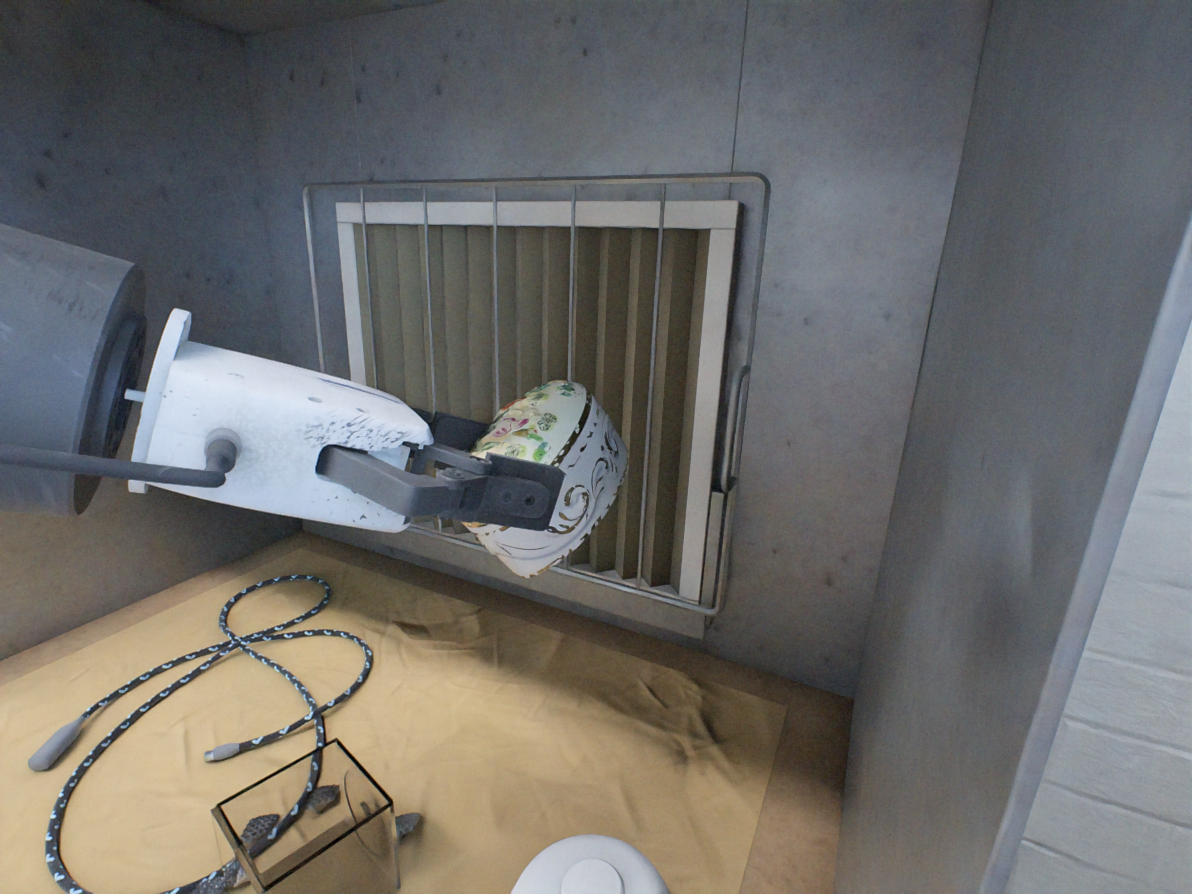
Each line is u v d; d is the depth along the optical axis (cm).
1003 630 10.4
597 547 65.2
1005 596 10.7
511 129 59.6
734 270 52.2
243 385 22.1
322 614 69.9
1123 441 7.0
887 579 42.6
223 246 73.3
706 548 58.6
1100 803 64.0
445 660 62.8
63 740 49.4
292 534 89.1
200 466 21.5
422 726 53.9
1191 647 57.0
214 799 46.1
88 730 52.1
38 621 62.6
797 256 51.3
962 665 13.2
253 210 75.9
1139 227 7.6
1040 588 8.9
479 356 66.2
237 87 71.7
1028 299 13.2
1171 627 57.3
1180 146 6.8
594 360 61.1
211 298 73.0
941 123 44.7
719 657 64.9
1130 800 62.7
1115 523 7.2
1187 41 7.1
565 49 55.3
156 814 44.7
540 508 28.0
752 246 52.7
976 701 11.4
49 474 19.7
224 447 19.8
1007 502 11.8
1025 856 68.9
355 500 24.1
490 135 60.7
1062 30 14.9
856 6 45.1
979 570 13.2
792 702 58.8
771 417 55.8
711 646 64.9
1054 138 13.5
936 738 14.6
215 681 58.5
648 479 62.1
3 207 55.0
